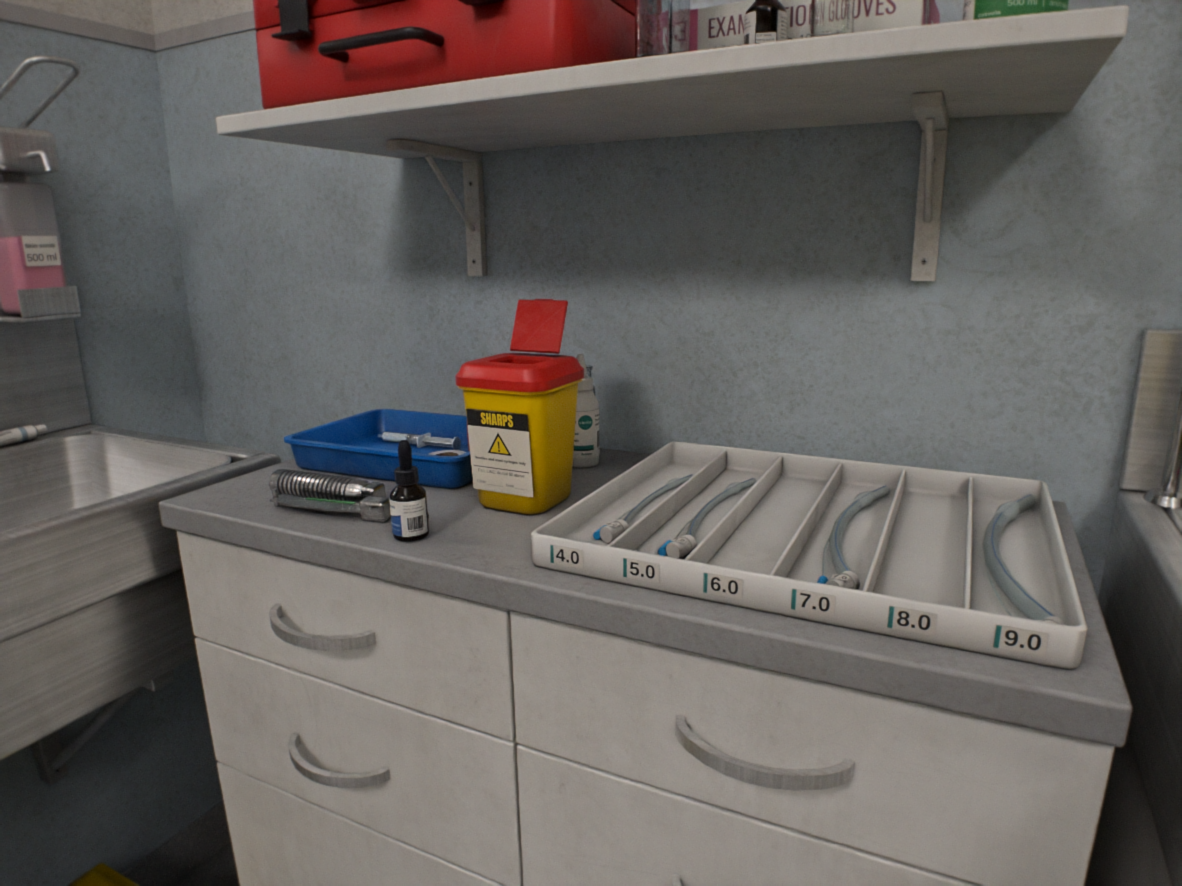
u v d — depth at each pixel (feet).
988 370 2.555
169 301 4.217
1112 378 2.395
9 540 2.308
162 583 2.922
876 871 1.774
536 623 2.062
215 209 4.038
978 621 1.579
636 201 2.977
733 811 1.933
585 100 2.108
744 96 2.069
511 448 2.407
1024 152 2.361
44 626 2.529
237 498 2.679
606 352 3.188
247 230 3.965
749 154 2.744
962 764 1.622
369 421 3.440
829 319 2.753
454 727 2.303
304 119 2.381
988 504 2.478
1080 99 2.262
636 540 2.151
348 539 2.290
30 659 2.501
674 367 3.067
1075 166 2.309
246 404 4.281
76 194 3.700
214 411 4.423
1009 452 2.584
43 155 3.138
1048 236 2.386
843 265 2.688
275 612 2.488
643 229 2.991
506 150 3.179
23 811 3.740
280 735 2.725
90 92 3.700
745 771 1.722
